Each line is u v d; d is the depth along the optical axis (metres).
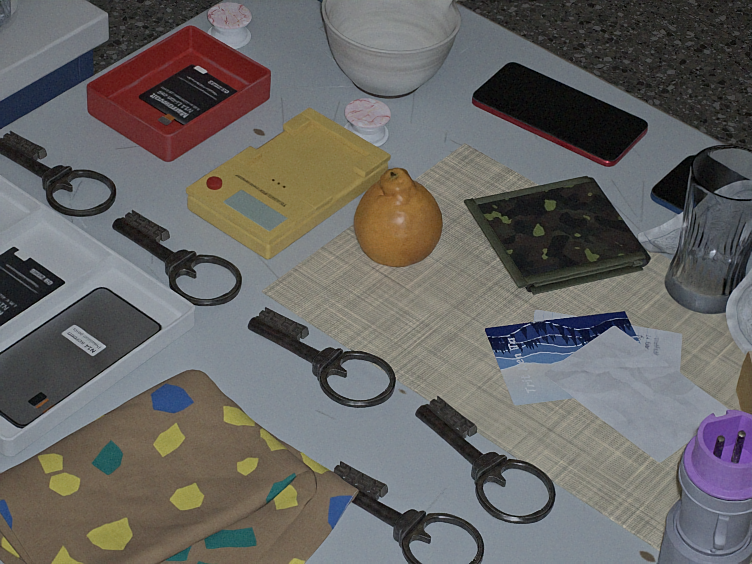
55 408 1.322
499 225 1.506
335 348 1.414
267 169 1.535
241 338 1.414
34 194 1.518
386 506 1.288
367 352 1.410
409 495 1.312
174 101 1.608
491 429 1.361
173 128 1.587
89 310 1.416
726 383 1.413
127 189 1.531
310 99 1.637
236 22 1.671
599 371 1.410
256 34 1.702
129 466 1.290
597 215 1.524
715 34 3.265
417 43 1.678
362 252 1.492
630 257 1.487
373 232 1.445
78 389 1.337
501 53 1.708
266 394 1.374
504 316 1.449
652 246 1.495
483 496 1.302
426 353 1.414
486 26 1.738
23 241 1.470
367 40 1.680
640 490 1.328
